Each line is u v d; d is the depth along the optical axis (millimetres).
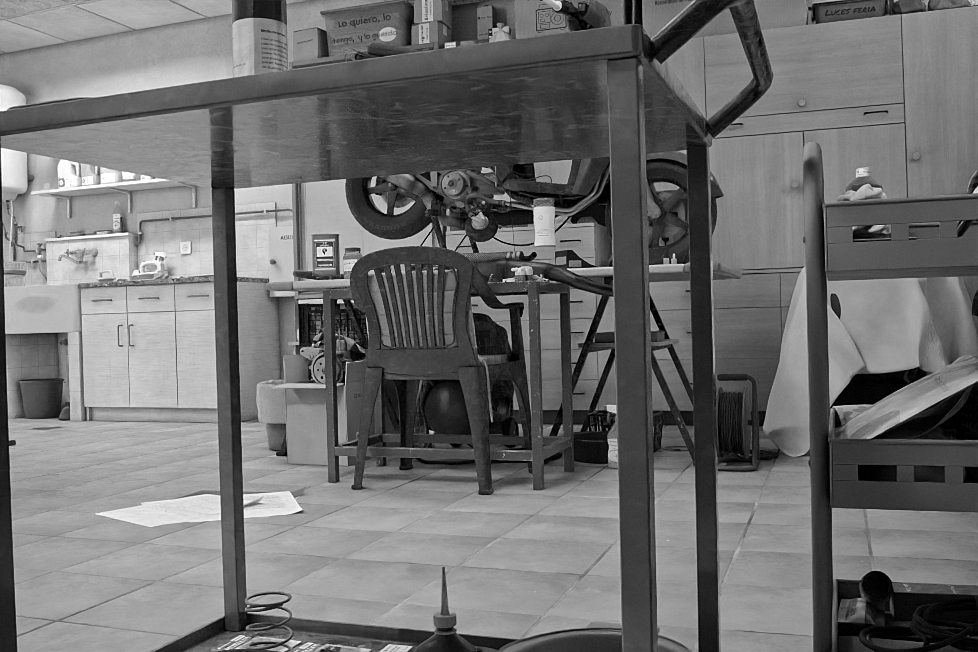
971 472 1206
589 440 3731
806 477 3292
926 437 1115
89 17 6272
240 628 1394
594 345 3783
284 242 6041
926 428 1105
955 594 1279
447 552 2369
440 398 3944
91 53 6735
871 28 4580
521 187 3926
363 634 1347
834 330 3752
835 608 1253
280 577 2169
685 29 772
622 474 758
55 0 6001
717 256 4851
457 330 3190
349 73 832
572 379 3747
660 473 3473
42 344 6606
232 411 1391
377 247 5524
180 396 5802
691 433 4625
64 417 6142
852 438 1113
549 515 2784
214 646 1330
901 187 4546
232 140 1043
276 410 4305
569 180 3844
